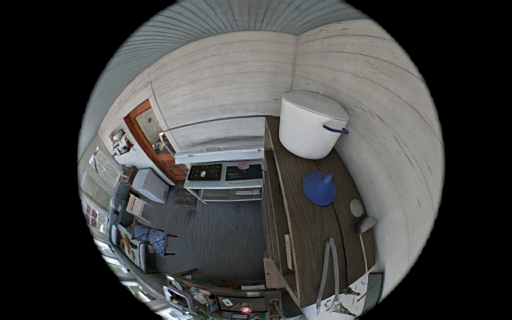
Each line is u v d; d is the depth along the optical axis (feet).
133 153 3.603
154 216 4.942
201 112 3.127
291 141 1.179
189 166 5.290
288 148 1.290
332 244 0.607
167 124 3.099
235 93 2.831
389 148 0.514
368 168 0.834
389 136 0.494
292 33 1.223
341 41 0.463
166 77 1.712
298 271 0.512
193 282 1.762
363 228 0.520
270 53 1.871
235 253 4.429
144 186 3.975
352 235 0.632
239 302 1.289
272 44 1.626
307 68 1.658
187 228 5.018
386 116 0.466
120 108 1.273
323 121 0.801
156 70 1.317
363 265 0.354
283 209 1.681
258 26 0.981
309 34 0.921
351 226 0.696
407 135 0.255
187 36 0.703
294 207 0.891
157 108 2.404
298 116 0.908
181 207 5.877
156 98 2.120
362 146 0.917
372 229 0.612
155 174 5.641
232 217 5.840
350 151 1.131
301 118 0.899
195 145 4.239
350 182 1.029
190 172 4.564
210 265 3.720
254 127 3.953
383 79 0.297
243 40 1.466
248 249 4.634
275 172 2.165
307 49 1.295
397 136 0.390
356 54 0.426
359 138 0.952
